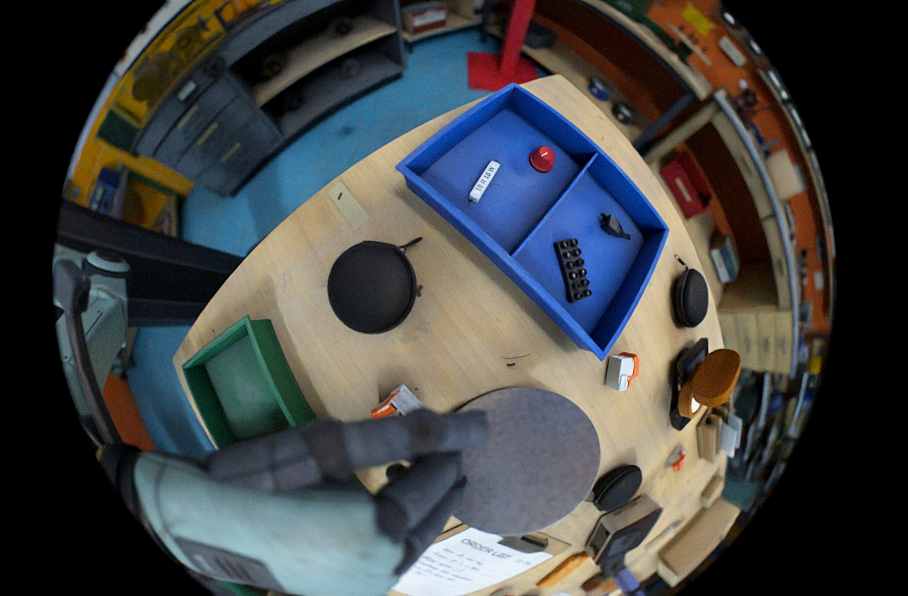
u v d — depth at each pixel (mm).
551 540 171
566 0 733
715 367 135
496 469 129
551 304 174
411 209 223
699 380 145
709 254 908
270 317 209
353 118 1161
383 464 76
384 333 210
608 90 950
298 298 212
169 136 418
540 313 213
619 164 235
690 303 184
